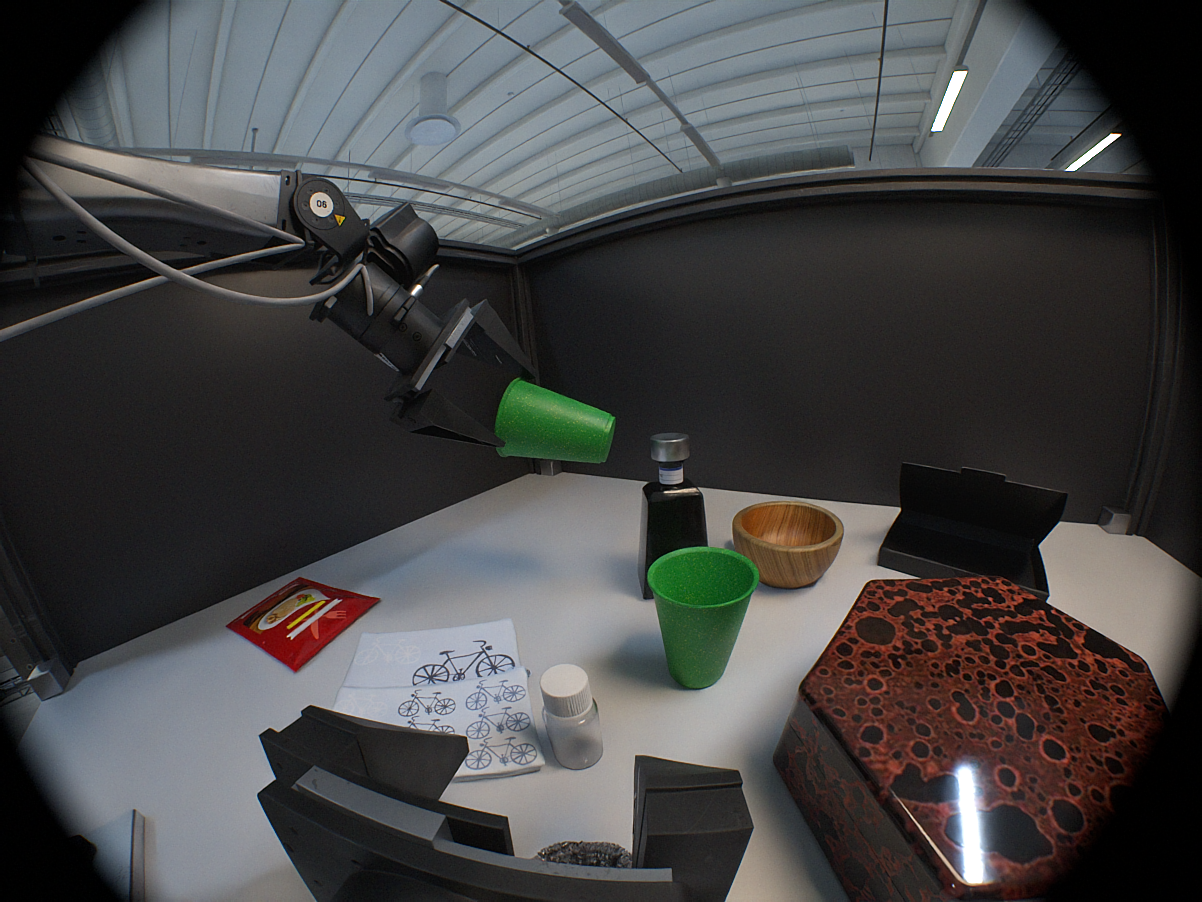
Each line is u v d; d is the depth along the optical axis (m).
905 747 0.103
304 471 0.526
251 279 0.405
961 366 0.392
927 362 0.429
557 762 0.215
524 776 0.203
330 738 0.077
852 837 0.094
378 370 0.626
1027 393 0.323
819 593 0.358
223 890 0.071
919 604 0.190
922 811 0.071
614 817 0.168
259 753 0.181
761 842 0.131
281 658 0.298
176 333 0.323
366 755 0.081
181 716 0.186
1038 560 0.244
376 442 0.637
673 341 0.698
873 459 0.525
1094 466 0.255
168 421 0.331
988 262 0.314
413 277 0.300
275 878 0.093
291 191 0.169
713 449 0.708
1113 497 0.232
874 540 0.433
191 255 0.296
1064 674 0.084
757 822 0.145
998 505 0.287
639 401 0.778
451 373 0.761
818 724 0.141
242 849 0.101
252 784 0.152
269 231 0.156
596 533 0.595
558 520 0.661
